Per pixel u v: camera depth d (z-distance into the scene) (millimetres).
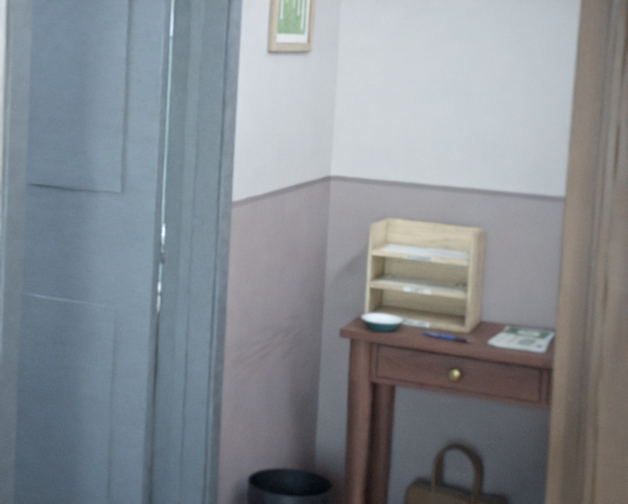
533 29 3539
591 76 1156
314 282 3728
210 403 3065
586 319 1097
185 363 3065
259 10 3167
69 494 3175
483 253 3581
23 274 3195
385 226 3672
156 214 3039
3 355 2193
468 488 3689
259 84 3208
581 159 1163
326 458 3847
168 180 3062
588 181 1162
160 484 3121
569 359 1179
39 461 3206
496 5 3573
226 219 3050
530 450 3615
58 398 3172
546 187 3552
